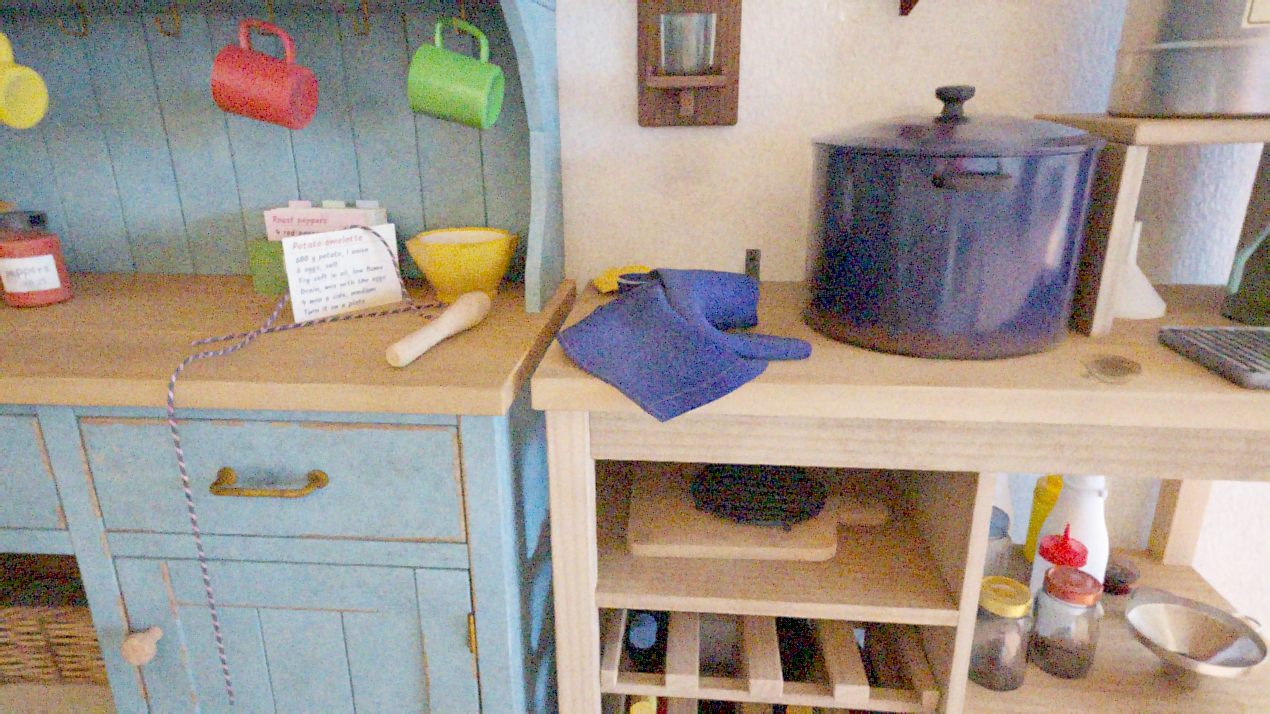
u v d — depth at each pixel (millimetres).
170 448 853
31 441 865
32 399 825
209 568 901
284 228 1133
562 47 1116
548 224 1067
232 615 925
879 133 828
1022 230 785
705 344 798
